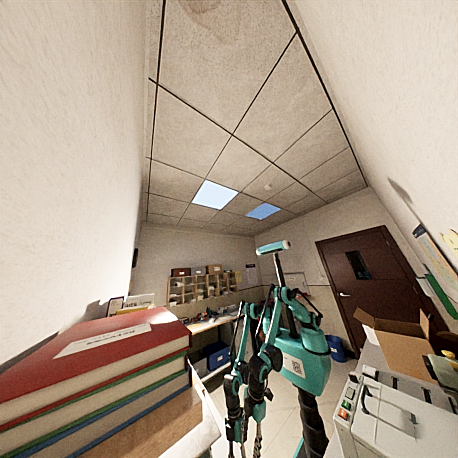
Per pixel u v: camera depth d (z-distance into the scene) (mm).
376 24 249
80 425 112
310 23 512
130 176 758
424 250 956
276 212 2605
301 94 826
